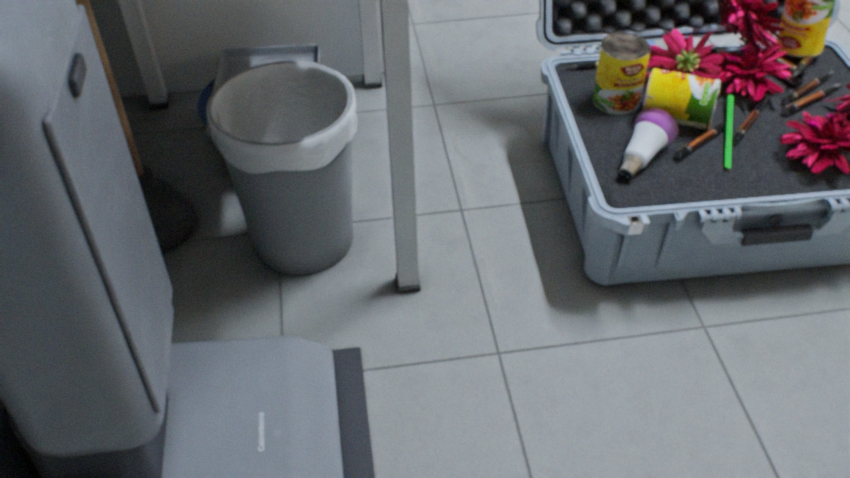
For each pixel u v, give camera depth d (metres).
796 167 1.227
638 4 1.413
